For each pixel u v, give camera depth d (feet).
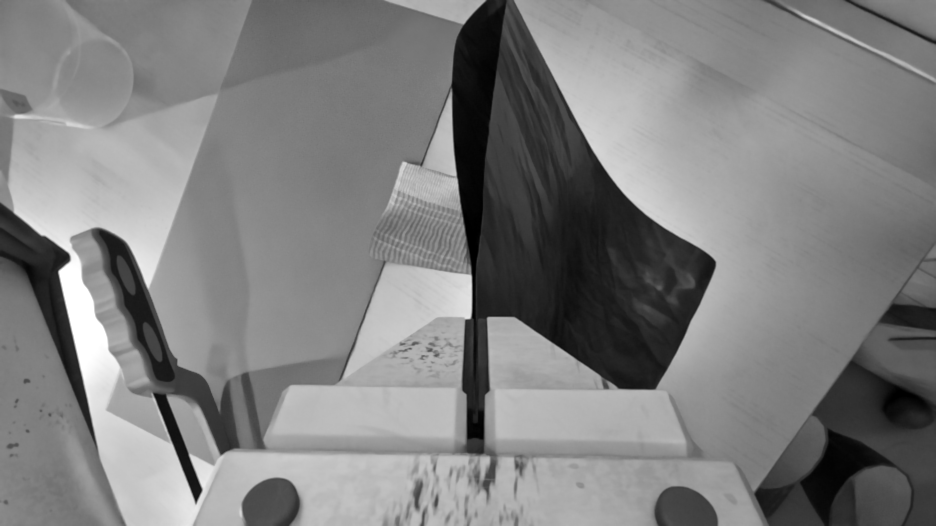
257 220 1.483
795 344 1.235
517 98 0.770
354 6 1.446
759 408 1.246
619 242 1.236
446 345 0.325
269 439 0.238
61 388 0.517
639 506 0.182
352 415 0.246
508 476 0.193
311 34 1.467
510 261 0.554
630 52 1.321
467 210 0.560
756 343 1.251
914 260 1.194
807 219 1.237
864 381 3.830
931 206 1.191
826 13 0.943
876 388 3.815
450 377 0.289
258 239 1.481
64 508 0.449
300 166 1.463
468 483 0.190
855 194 1.220
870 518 2.880
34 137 1.648
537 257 0.716
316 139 1.456
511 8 0.916
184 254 1.523
